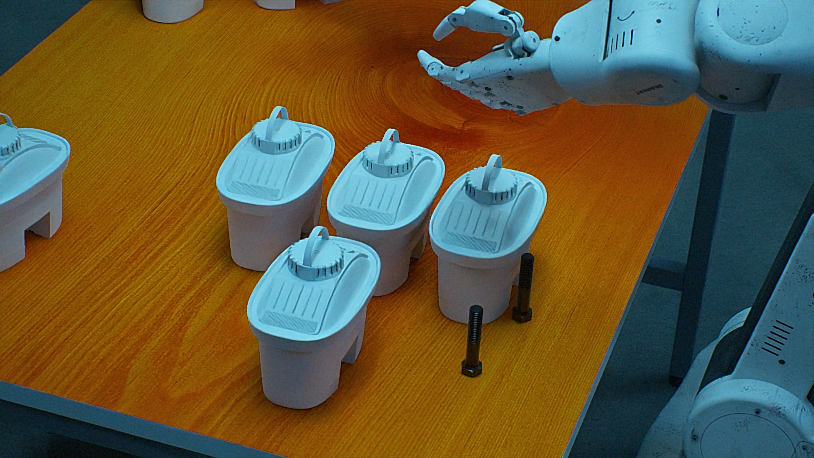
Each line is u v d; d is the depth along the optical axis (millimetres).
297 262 1513
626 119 2011
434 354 1615
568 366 1608
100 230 1765
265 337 1489
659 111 2030
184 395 1547
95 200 1812
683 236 3155
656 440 2161
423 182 1692
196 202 1818
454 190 1697
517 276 1710
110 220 1781
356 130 1961
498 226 1618
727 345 2044
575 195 1864
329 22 2188
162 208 1805
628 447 2647
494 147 1942
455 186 1704
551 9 2249
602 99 1398
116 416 1527
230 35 2145
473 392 1569
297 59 2099
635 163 1927
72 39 2117
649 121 2009
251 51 2112
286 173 1679
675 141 1972
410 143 1941
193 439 1510
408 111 2003
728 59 1323
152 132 1936
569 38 1403
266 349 1508
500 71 1453
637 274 1742
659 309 2958
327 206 1659
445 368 1597
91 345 1602
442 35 1483
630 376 2797
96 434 1562
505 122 1992
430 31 2179
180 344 1610
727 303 2982
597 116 2013
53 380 1557
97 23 2156
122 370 1573
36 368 1570
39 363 1576
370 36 2160
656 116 2020
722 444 1969
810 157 3419
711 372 2014
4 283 1679
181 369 1578
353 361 1594
